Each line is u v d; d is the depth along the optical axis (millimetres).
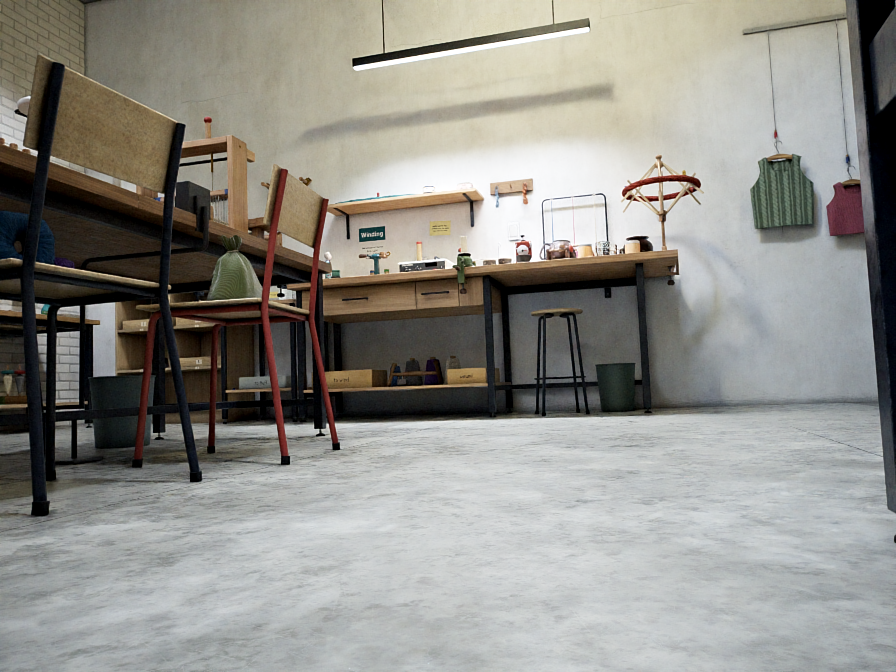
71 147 1331
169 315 1566
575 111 4536
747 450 1737
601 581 663
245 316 2221
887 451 775
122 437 2693
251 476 1604
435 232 4737
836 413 3065
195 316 2093
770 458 1557
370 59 4386
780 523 885
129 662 507
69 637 565
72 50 5489
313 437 2847
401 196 4549
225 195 2797
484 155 4680
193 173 5274
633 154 4422
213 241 2288
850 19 814
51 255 1481
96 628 585
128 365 5029
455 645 515
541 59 4616
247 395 4928
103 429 2687
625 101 4455
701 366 4240
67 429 4559
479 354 4608
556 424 3068
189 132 5305
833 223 4029
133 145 1469
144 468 1878
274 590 676
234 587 692
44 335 5080
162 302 1563
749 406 4023
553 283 4432
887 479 780
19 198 1582
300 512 1104
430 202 4669
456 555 786
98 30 5588
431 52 4281
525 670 465
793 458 1541
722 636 512
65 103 1306
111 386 2684
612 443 2066
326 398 2210
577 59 4553
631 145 4429
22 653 533
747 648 488
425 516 1028
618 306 4390
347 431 3159
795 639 501
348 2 5016
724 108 4294
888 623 525
